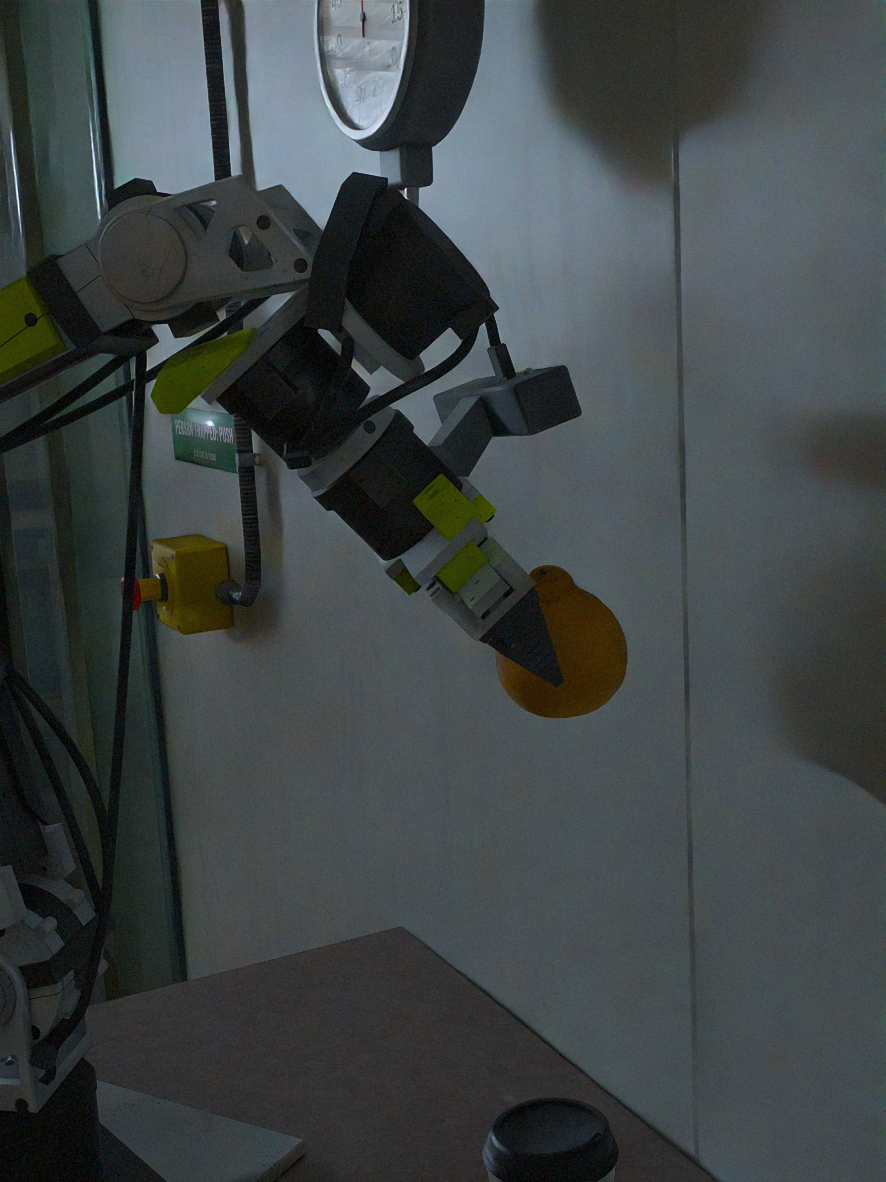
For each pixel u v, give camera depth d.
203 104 1.399
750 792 0.781
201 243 0.689
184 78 1.437
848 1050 0.738
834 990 0.742
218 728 1.633
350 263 0.680
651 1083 0.912
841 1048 0.743
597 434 0.867
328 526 1.262
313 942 1.445
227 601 1.472
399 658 1.166
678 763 0.838
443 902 1.155
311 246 0.737
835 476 0.690
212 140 1.326
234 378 0.704
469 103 0.948
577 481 0.893
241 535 1.472
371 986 1.121
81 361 0.777
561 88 0.851
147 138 1.571
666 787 0.852
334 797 1.338
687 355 0.779
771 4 0.685
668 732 0.843
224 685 1.591
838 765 0.716
